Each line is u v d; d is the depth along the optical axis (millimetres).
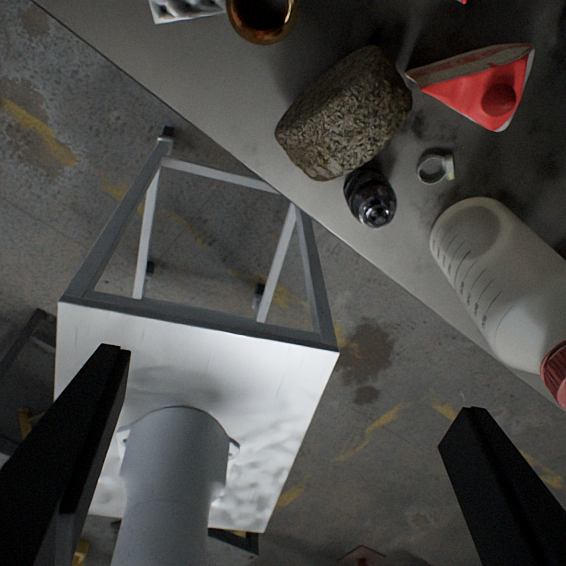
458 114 457
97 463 73
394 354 1769
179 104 438
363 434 1987
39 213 1408
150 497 610
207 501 650
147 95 1256
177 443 676
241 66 424
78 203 1399
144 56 416
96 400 75
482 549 86
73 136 1300
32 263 1492
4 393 1591
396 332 1716
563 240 536
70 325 630
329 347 684
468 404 1929
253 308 1627
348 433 1978
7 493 59
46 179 1357
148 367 675
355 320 1678
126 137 1309
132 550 556
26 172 1344
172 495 614
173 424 697
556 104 457
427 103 450
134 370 676
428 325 1708
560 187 502
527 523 79
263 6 401
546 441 2076
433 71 409
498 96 363
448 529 2386
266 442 769
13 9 1140
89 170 1351
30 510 58
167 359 669
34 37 1173
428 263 541
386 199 432
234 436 758
